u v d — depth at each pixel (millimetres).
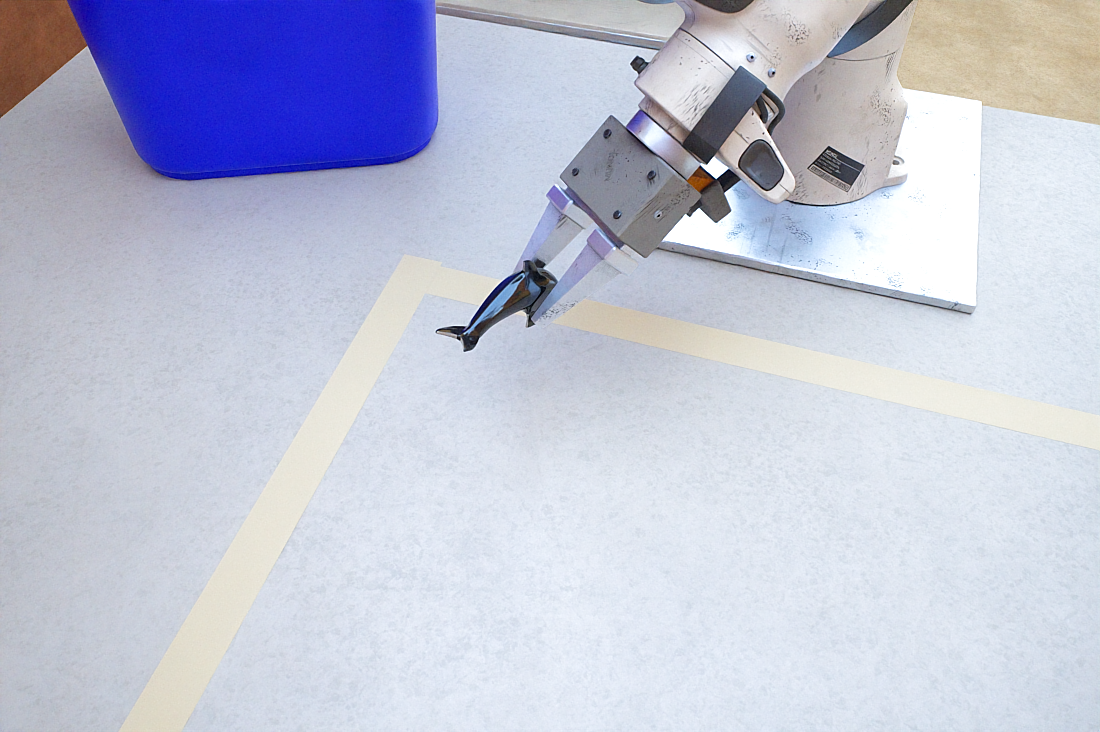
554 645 625
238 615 637
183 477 711
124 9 795
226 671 612
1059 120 1023
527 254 720
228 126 895
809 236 878
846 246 869
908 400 765
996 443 737
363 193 933
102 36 818
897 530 685
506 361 789
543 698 602
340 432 739
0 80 1322
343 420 747
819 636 631
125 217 906
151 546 672
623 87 1058
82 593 648
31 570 659
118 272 856
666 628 634
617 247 664
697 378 779
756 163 644
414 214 912
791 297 841
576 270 680
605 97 1045
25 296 835
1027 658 622
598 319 822
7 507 692
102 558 665
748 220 892
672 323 819
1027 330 817
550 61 1093
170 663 615
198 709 596
